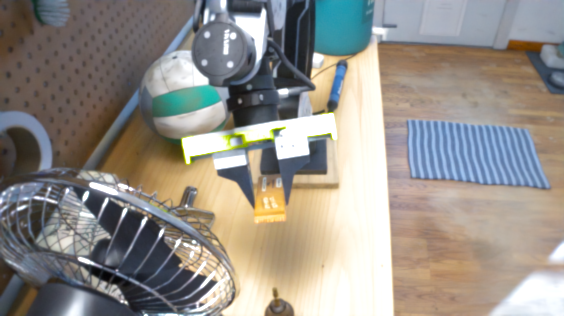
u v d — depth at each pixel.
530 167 1.889
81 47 0.621
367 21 1.070
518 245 1.575
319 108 0.951
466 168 1.919
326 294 0.600
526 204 1.730
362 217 0.704
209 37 0.362
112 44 0.711
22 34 0.489
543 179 1.817
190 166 0.831
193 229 0.296
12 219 0.494
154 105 0.718
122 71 0.754
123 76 0.759
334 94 0.942
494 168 1.904
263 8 0.378
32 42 0.510
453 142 2.065
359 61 1.102
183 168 0.828
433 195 1.816
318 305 0.587
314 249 0.662
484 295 1.430
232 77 0.366
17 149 0.478
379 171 0.784
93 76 0.661
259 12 0.411
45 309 0.279
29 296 0.533
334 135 0.440
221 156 0.443
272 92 0.427
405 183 1.884
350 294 0.597
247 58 0.360
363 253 0.649
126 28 0.754
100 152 0.745
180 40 1.087
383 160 0.806
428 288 1.476
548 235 1.595
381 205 0.721
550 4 2.466
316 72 1.072
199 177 0.806
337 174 0.760
